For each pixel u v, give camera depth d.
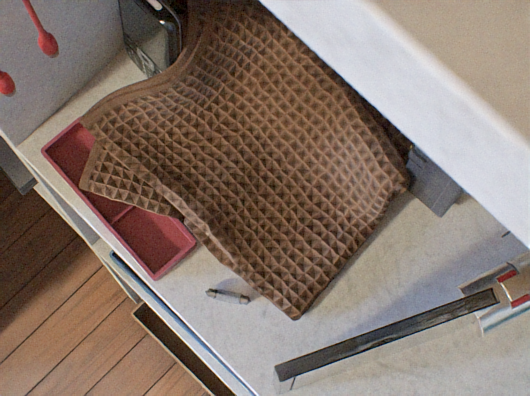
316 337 0.747
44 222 1.568
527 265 0.722
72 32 0.715
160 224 0.765
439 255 0.762
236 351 0.744
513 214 0.094
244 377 0.740
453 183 0.681
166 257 0.759
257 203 0.759
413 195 0.774
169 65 0.724
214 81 0.754
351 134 0.737
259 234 0.754
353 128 0.735
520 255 0.733
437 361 0.743
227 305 0.753
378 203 0.737
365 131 0.732
